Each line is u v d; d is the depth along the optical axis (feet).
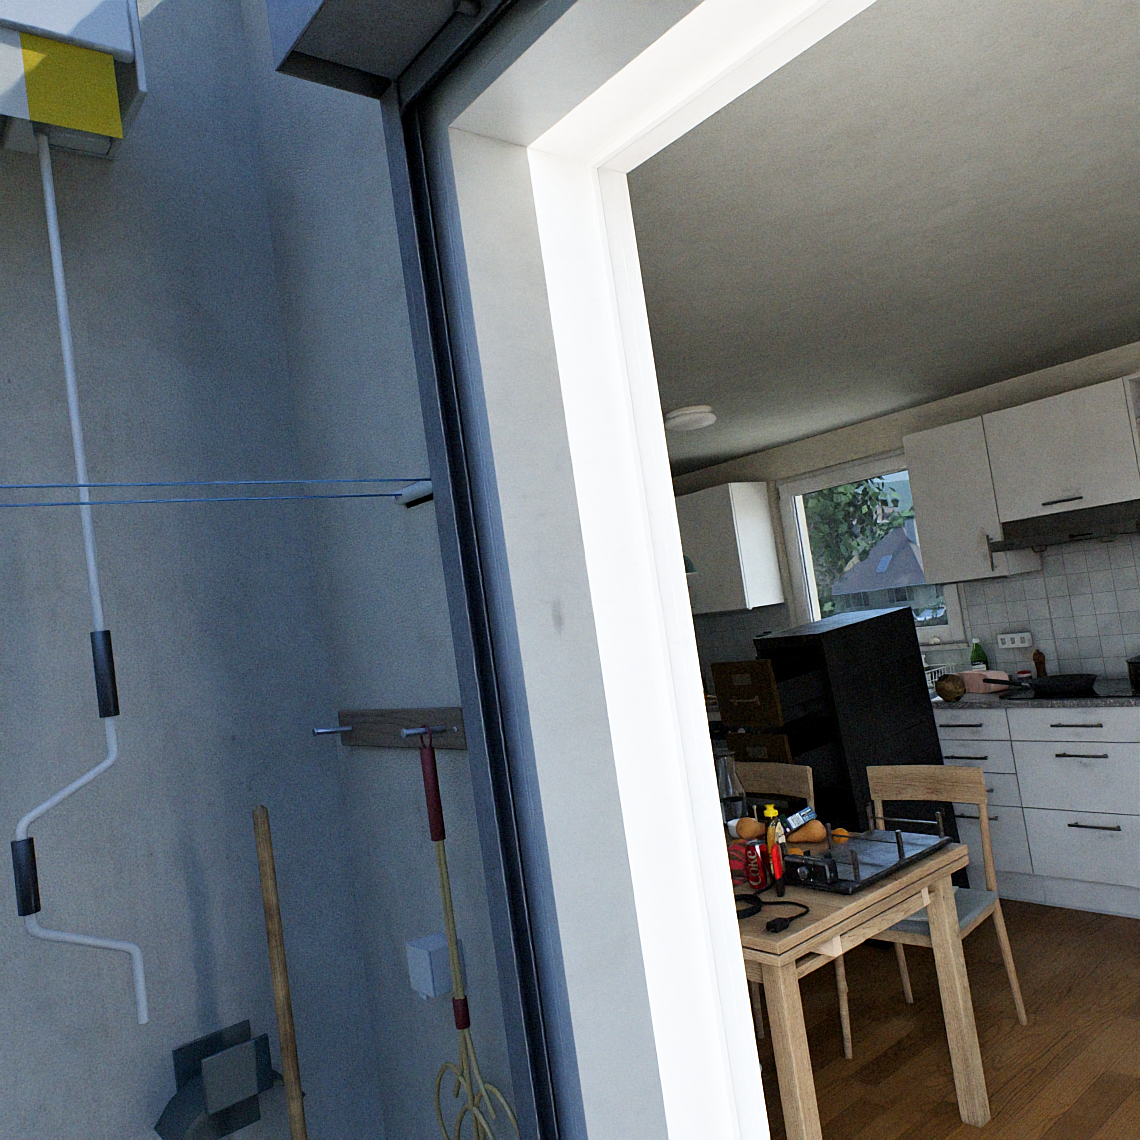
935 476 14.743
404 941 5.005
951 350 12.323
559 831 3.914
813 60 5.048
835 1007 11.080
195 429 5.215
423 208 4.100
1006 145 6.430
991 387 15.134
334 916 5.345
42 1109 4.362
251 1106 4.916
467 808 4.407
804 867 7.851
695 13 3.504
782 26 3.597
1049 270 9.431
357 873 5.394
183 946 4.828
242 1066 4.560
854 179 6.620
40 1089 4.367
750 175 6.320
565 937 3.863
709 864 4.434
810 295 9.122
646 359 4.620
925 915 9.450
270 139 5.552
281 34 3.781
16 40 4.177
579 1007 3.861
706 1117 4.214
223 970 4.935
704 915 4.316
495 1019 4.355
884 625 13.388
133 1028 4.638
